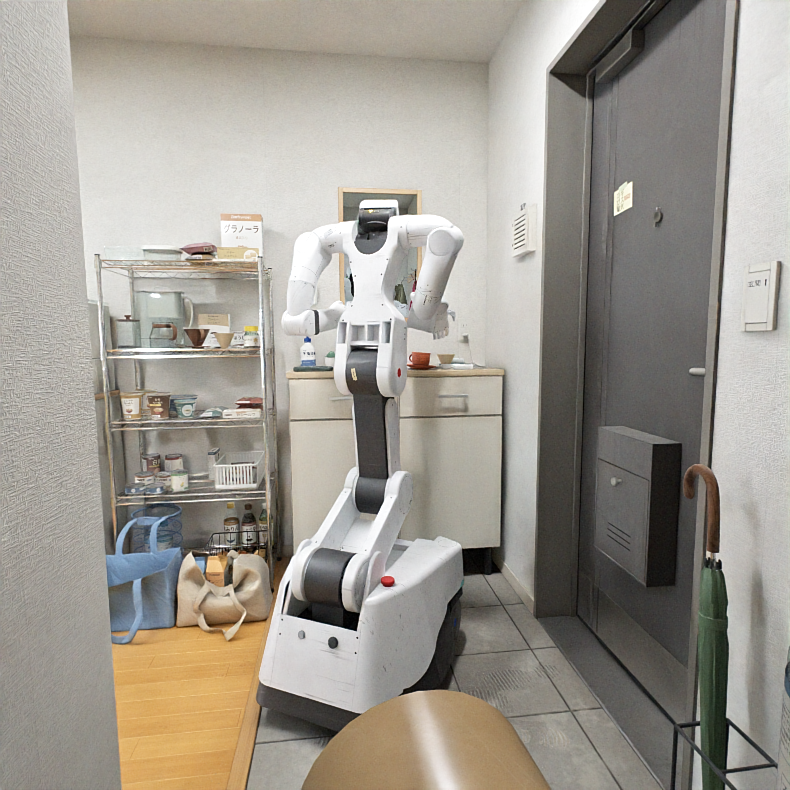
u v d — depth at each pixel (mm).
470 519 2240
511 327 2179
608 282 1691
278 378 2442
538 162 1864
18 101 575
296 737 1377
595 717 1443
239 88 2286
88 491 720
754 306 910
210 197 2318
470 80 2411
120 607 1900
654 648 1482
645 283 1492
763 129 898
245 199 2338
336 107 2347
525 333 2022
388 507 1591
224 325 2234
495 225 2363
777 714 892
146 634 1868
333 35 2188
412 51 2313
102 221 2271
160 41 2224
